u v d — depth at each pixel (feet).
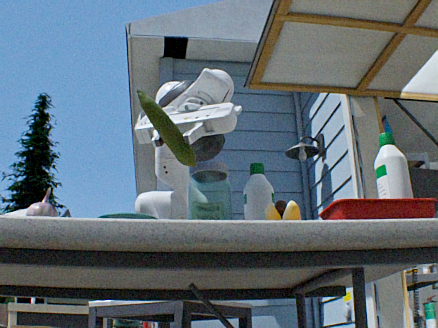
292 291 4.106
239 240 2.472
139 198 5.378
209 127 2.936
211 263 2.549
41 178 115.316
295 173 12.842
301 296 3.968
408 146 15.875
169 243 2.425
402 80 9.538
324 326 11.041
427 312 9.318
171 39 12.864
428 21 7.715
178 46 13.176
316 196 12.010
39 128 117.333
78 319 11.071
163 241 2.421
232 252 2.589
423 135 15.059
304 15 7.568
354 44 8.388
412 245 2.662
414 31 7.856
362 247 2.627
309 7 7.451
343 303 9.969
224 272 3.237
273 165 12.825
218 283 3.743
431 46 8.399
